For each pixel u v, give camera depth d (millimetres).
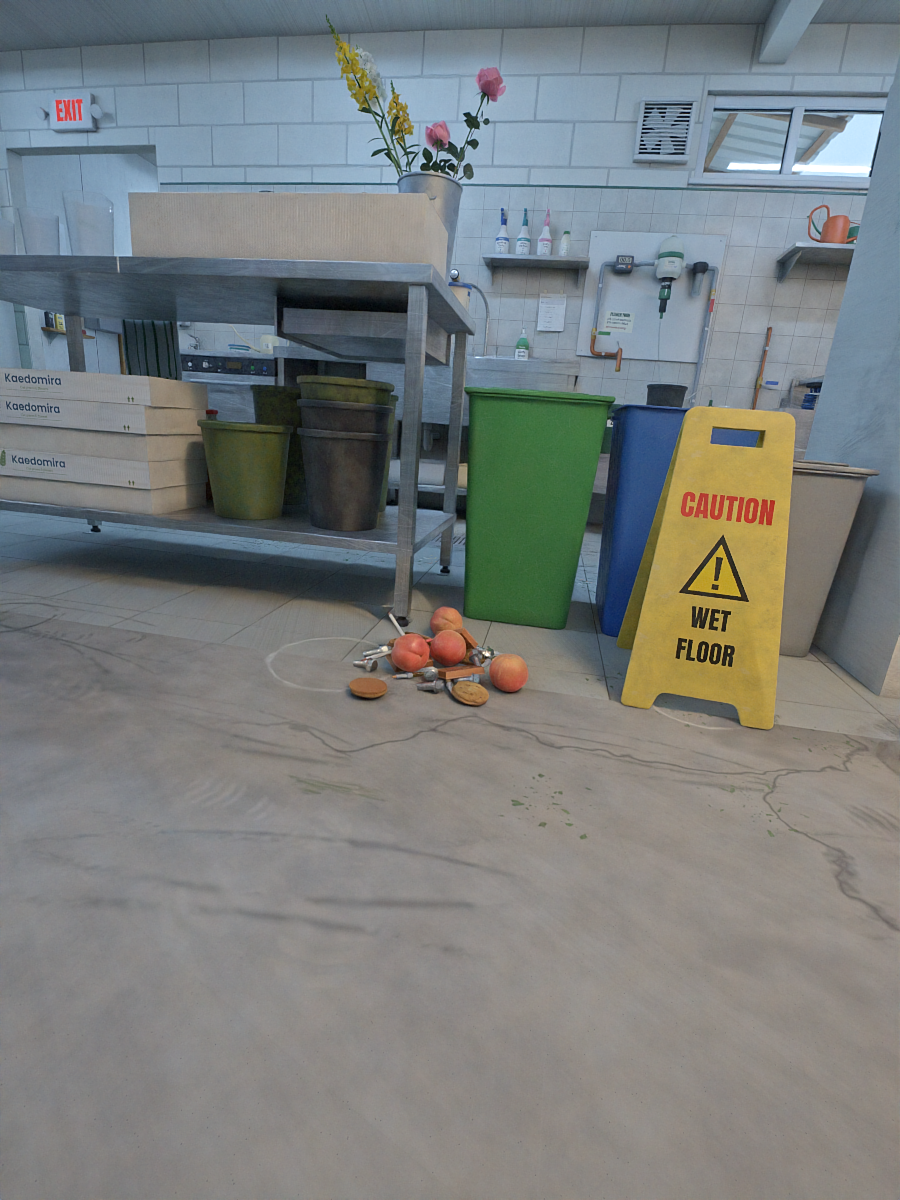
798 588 1462
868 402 1504
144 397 1486
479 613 1614
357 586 1860
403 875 682
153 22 3177
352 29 3136
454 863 707
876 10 2670
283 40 3230
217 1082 452
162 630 1368
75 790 782
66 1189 379
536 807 826
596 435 1403
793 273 3110
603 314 3328
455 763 920
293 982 540
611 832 785
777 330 3202
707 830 803
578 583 2121
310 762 891
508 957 584
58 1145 402
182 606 1544
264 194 1279
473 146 1713
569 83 3050
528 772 911
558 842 758
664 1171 416
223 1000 517
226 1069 462
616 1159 422
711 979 575
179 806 768
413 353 1315
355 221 1261
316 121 3321
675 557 1139
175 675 1144
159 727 954
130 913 599
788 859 757
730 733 1085
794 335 3194
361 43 3167
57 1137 407
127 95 3461
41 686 1056
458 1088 462
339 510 1531
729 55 2892
